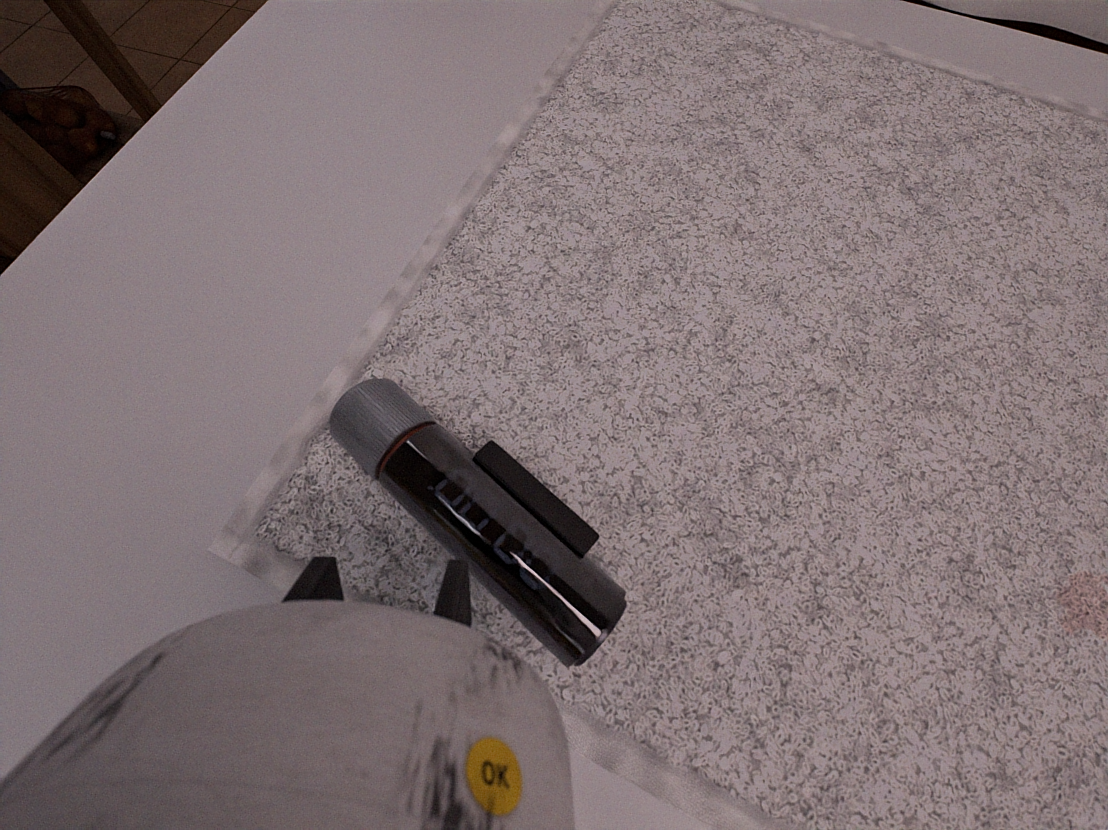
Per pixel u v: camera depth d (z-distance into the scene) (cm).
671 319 18.7
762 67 24.4
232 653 5.5
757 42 25.2
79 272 19.5
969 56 25.9
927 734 13.7
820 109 23.3
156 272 19.5
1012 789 13.2
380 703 5.1
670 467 16.5
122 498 16.1
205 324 18.7
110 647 14.4
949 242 20.4
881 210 21.0
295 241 20.2
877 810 13.0
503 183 21.1
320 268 19.7
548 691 7.0
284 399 17.6
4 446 16.7
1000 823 12.9
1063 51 26.4
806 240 20.3
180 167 21.7
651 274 19.4
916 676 14.2
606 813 13.2
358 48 25.0
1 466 16.4
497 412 17.1
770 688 14.0
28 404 17.3
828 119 23.1
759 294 19.2
